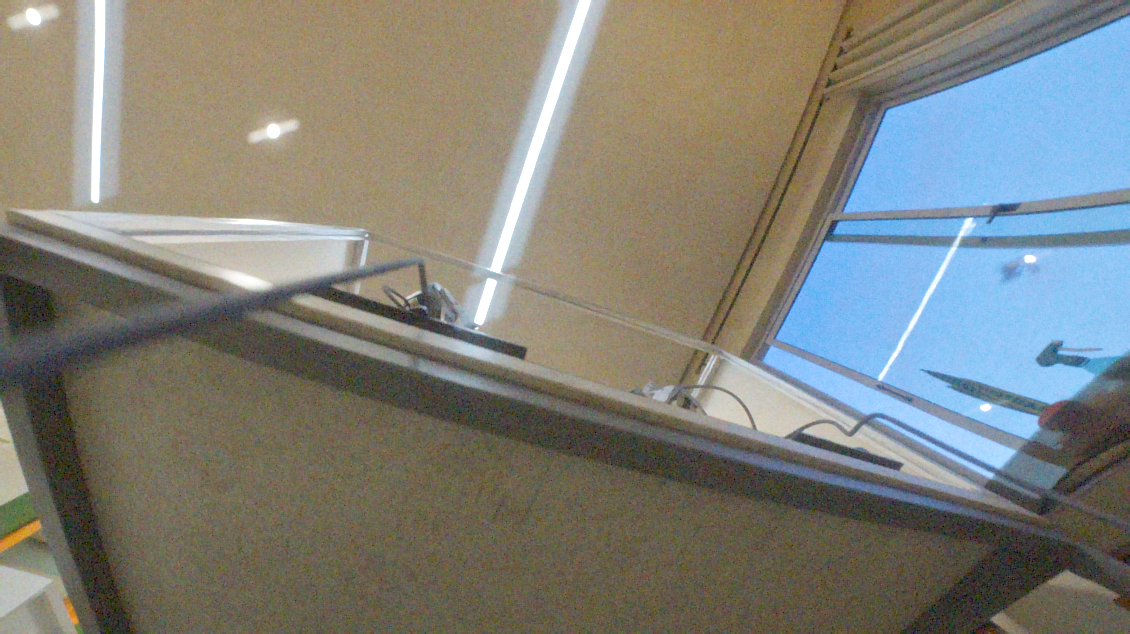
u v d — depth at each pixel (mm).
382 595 363
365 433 292
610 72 1602
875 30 1170
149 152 1668
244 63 1550
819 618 406
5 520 1139
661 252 1893
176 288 226
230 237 481
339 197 1784
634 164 1745
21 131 1593
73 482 303
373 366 235
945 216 973
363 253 1040
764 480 272
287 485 312
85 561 329
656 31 1536
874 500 287
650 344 2068
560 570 350
